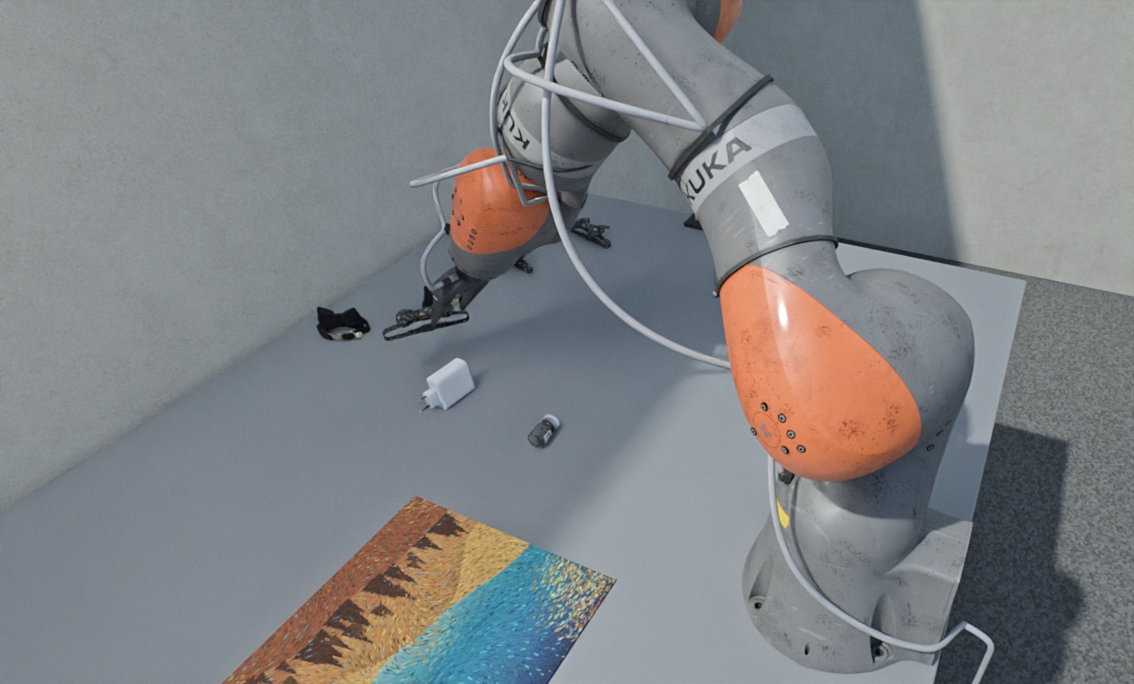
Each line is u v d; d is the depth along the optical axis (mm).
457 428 1109
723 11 660
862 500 696
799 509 721
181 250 1153
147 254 1108
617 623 839
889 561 715
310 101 1291
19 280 969
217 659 808
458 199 894
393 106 1460
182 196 1134
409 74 1476
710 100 584
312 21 1256
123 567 909
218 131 1159
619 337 1293
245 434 1104
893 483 691
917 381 561
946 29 2530
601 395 1167
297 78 1258
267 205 1267
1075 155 2602
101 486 1021
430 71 1524
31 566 912
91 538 947
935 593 732
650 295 1402
